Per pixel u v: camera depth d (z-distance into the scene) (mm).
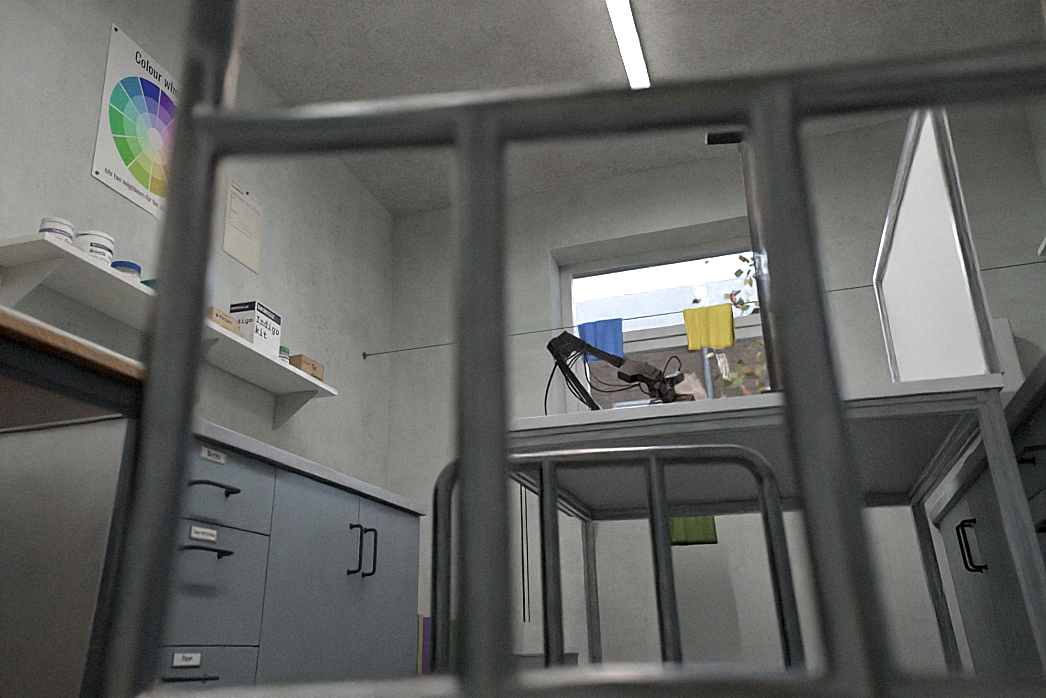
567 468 1425
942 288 2139
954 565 3090
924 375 2500
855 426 2004
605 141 3902
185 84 547
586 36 3265
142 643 435
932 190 2122
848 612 412
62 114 2453
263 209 3319
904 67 511
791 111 510
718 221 3948
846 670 406
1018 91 512
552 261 4199
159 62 2877
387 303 4286
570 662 3239
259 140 536
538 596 3627
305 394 3200
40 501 1767
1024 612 2224
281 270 3386
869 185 3780
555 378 3950
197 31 554
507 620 426
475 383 464
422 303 4279
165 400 475
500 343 476
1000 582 2425
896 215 2607
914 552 3270
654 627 3450
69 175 2441
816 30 3293
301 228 3578
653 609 3473
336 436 3627
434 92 3548
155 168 2769
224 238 3056
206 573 1918
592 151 3973
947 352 2176
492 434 455
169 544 456
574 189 4226
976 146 3700
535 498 3769
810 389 450
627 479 2538
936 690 401
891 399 1789
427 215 4445
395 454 4048
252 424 3072
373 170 4082
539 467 1422
